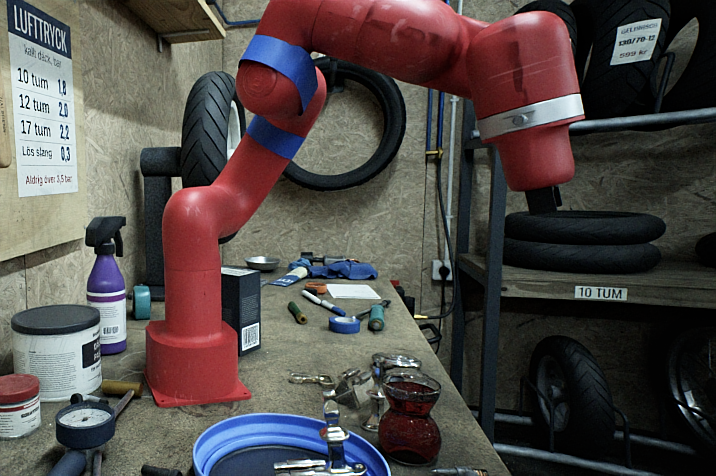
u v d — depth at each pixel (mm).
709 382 2026
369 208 2485
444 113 2351
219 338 732
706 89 1751
